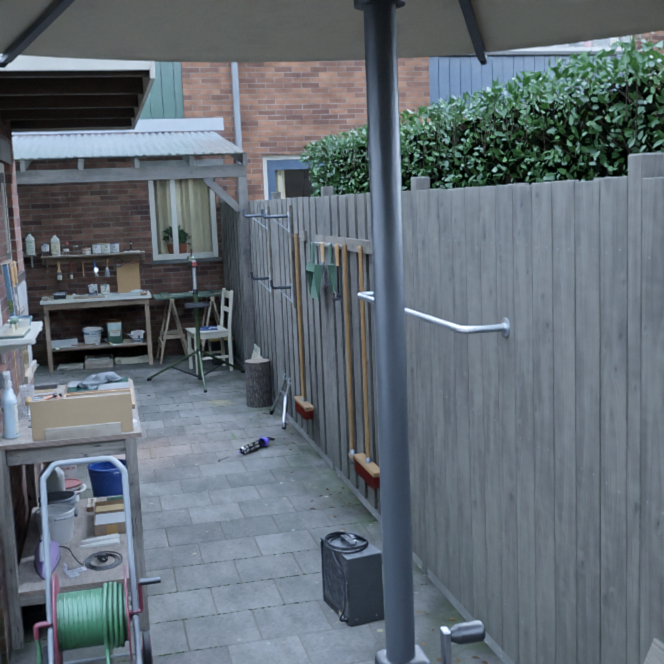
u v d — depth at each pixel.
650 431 2.437
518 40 1.888
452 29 1.867
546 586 3.115
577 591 2.901
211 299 10.569
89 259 10.755
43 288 10.694
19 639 3.792
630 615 2.603
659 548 2.436
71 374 10.138
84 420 3.772
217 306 11.207
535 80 3.494
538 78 3.422
